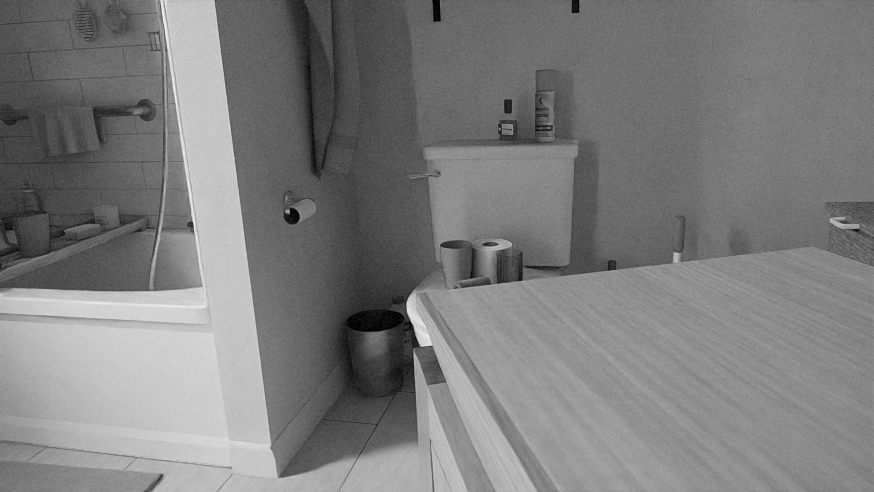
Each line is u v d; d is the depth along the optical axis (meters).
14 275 1.856
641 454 0.409
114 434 1.790
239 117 1.475
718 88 1.878
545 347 0.568
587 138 2.002
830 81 1.807
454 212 1.946
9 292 1.776
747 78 1.853
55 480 1.688
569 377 0.512
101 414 1.789
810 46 1.795
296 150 1.767
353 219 2.208
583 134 2.002
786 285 0.689
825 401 0.460
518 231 1.918
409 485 1.618
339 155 1.828
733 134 1.903
